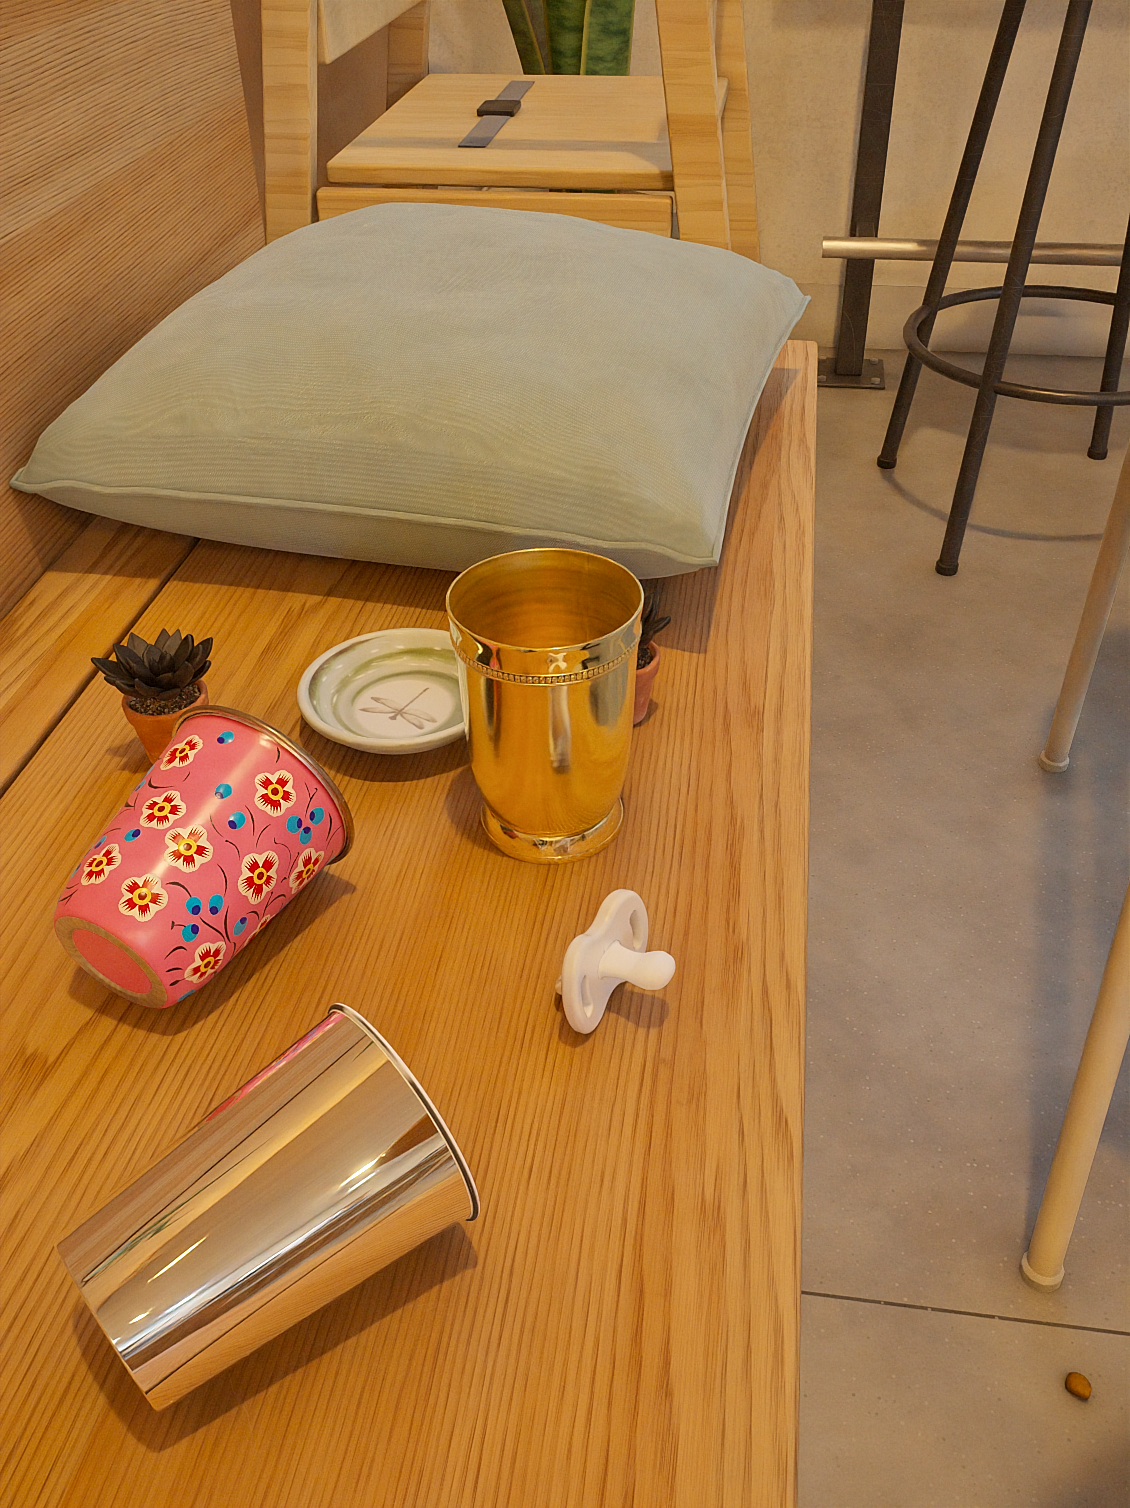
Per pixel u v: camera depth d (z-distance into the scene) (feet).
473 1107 1.514
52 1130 1.499
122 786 1.990
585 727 1.694
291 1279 1.195
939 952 3.634
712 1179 1.434
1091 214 6.618
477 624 1.802
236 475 2.297
